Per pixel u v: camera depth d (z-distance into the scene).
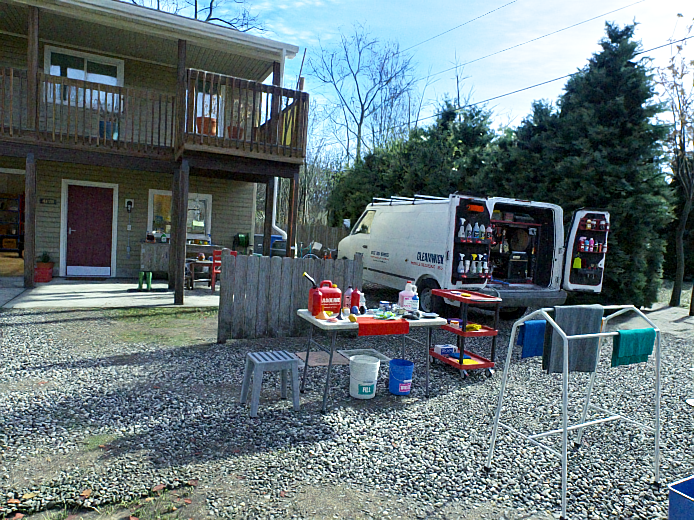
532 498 2.626
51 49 9.452
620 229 9.604
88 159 8.392
